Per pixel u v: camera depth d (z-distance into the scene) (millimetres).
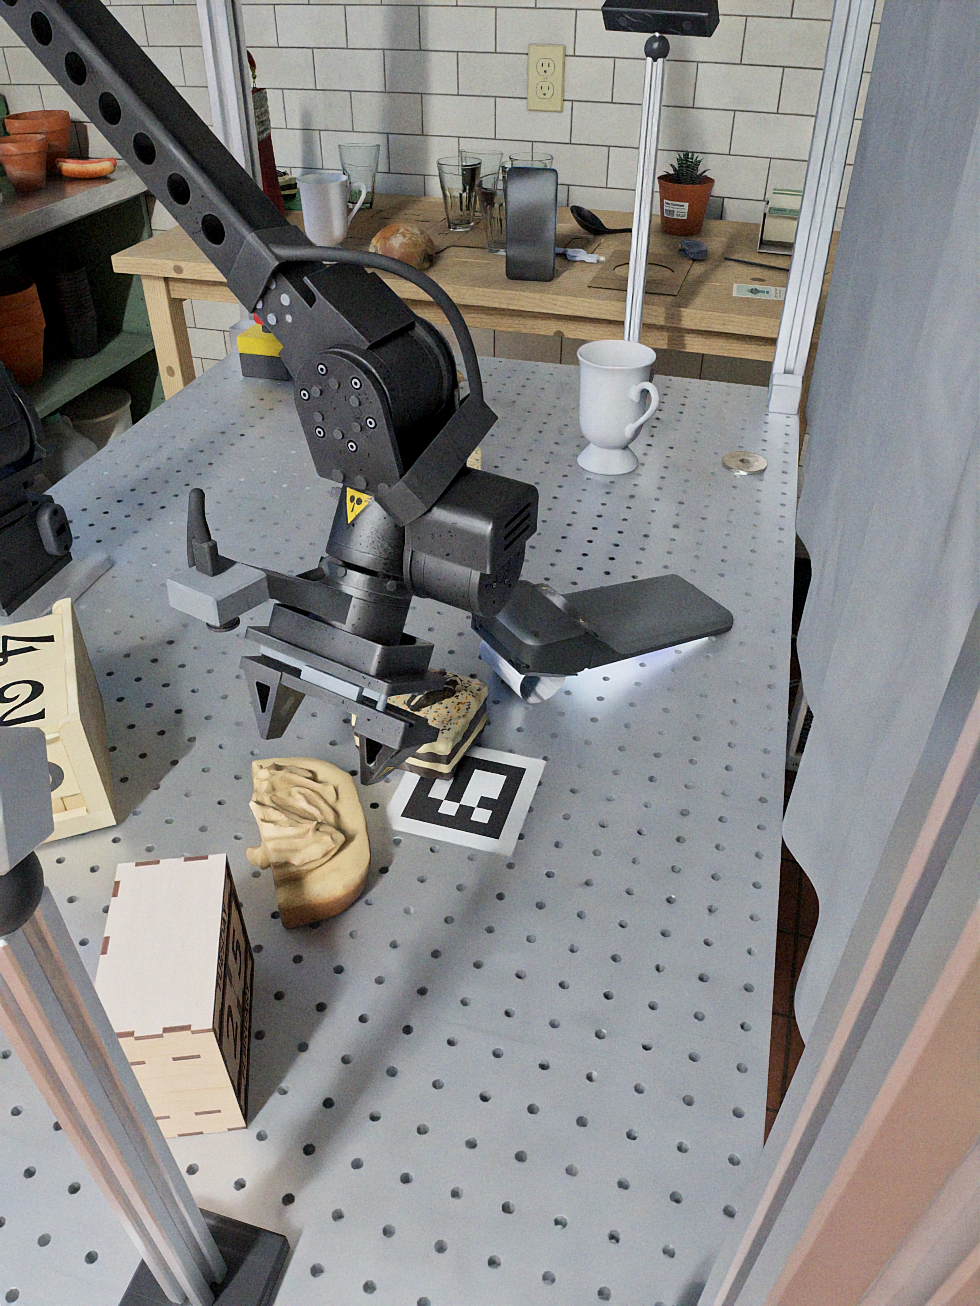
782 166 1740
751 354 1420
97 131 2086
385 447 491
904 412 454
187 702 736
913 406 443
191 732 710
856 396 664
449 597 535
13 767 212
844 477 680
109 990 431
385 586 551
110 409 2325
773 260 1575
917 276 548
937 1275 157
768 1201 199
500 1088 494
